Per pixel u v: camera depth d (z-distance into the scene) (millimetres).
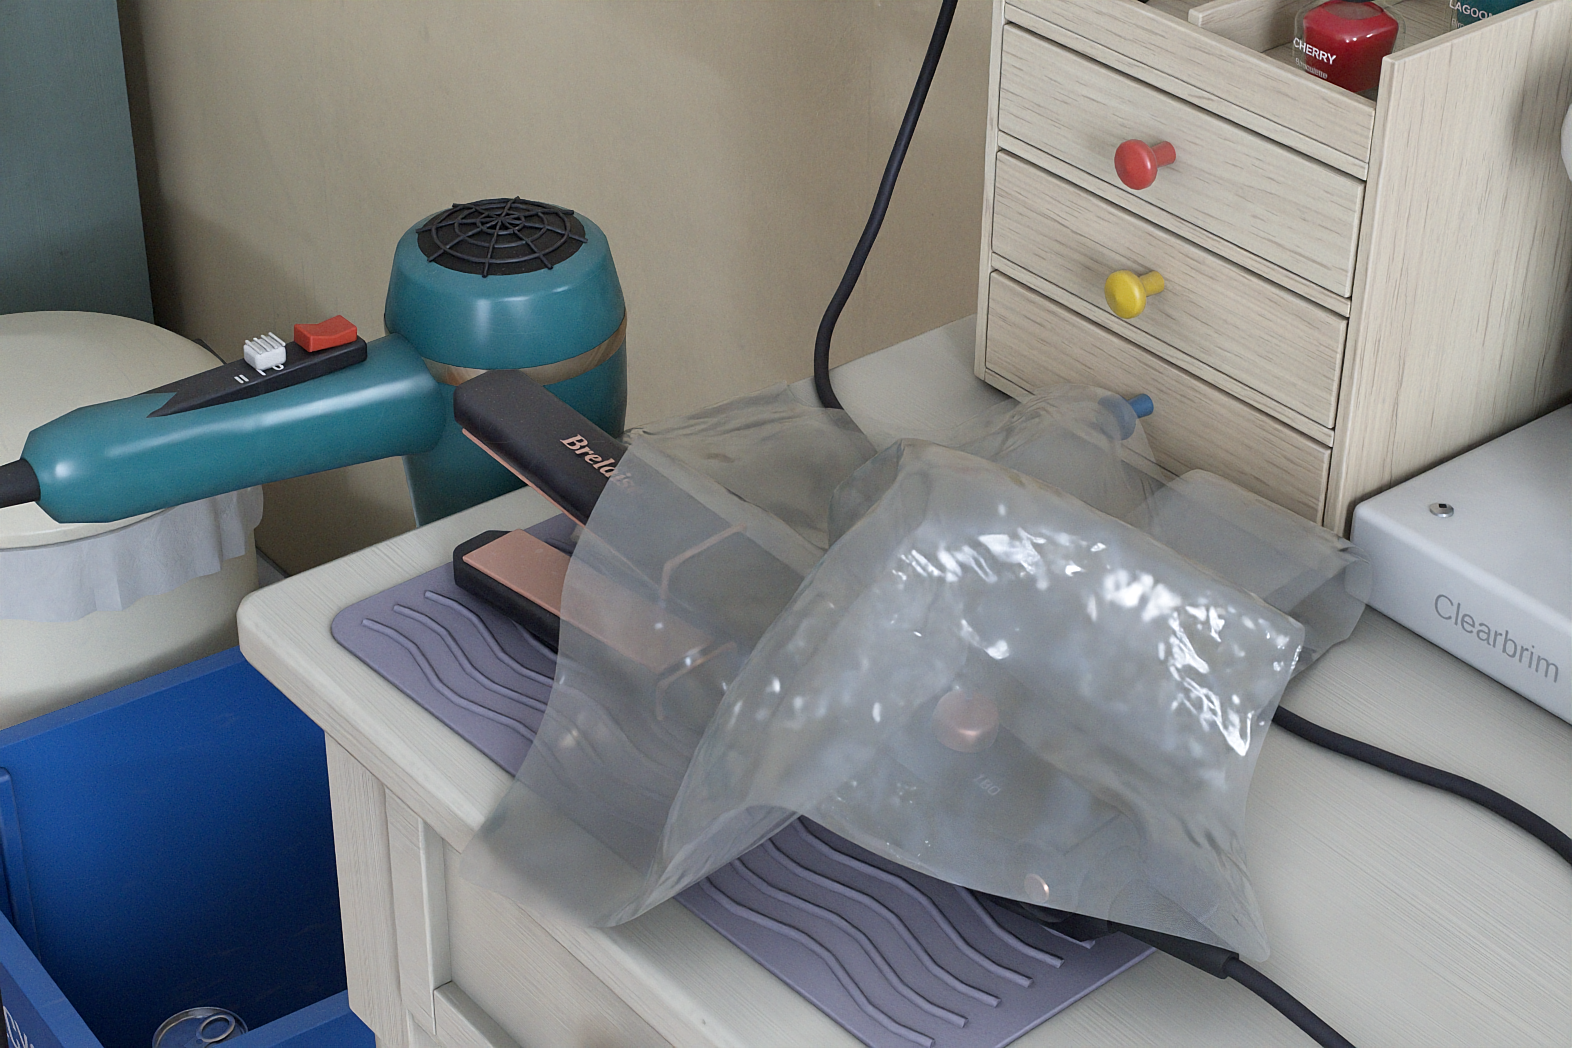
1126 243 1010
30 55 1966
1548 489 977
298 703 957
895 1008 809
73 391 1756
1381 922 845
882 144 1418
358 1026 1518
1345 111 912
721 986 819
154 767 1741
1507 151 948
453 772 900
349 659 950
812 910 842
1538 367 1018
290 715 1785
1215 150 961
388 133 1808
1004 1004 811
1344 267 933
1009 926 839
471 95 1713
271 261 2001
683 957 829
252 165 1975
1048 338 1059
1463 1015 812
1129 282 989
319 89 1862
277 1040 1471
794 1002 814
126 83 2094
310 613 972
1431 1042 803
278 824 1812
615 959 836
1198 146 966
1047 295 1053
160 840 1764
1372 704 935
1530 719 929
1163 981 823
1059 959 825
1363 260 927
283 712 1781
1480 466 989
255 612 972
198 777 1762
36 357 1789
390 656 948
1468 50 911
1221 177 963
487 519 1022
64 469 967
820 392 1090
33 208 2017
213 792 1773
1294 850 873
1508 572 935
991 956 828
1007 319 1074
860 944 831
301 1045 1499
